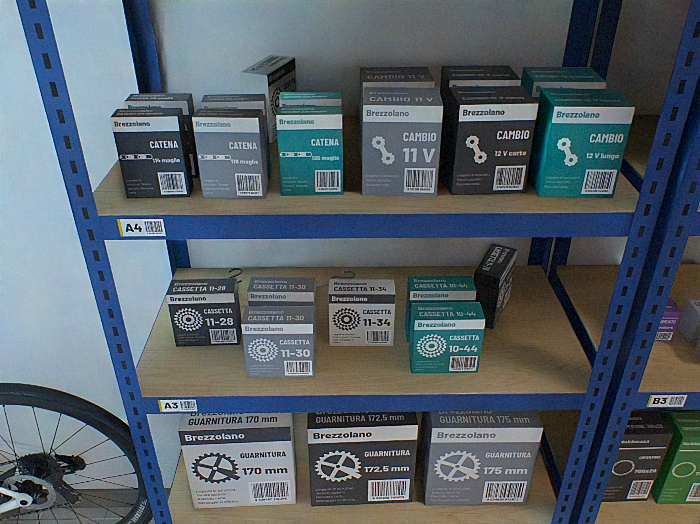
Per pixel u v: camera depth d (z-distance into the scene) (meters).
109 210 0.985
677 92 0.880
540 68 1.114
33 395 1.559
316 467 1.374
